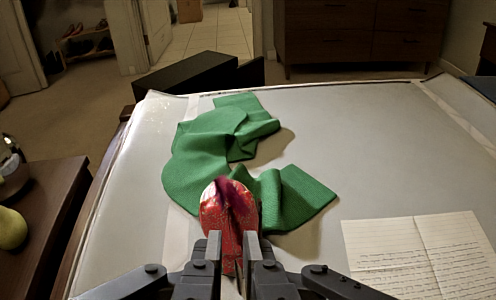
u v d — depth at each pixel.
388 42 1.799
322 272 0.101
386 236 0.323
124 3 1.824
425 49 1.851
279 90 0.652
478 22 1.635
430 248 0.301
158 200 0.391
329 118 0.548
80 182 0.540
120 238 0.337
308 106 0.588
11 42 1.819
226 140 0.480
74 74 2.384
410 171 0.417
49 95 2.038
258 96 0.631
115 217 0.365
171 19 3.711
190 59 1.287
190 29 3.320
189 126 0.522
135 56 2.108
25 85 2.071
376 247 0.312
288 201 0.368
